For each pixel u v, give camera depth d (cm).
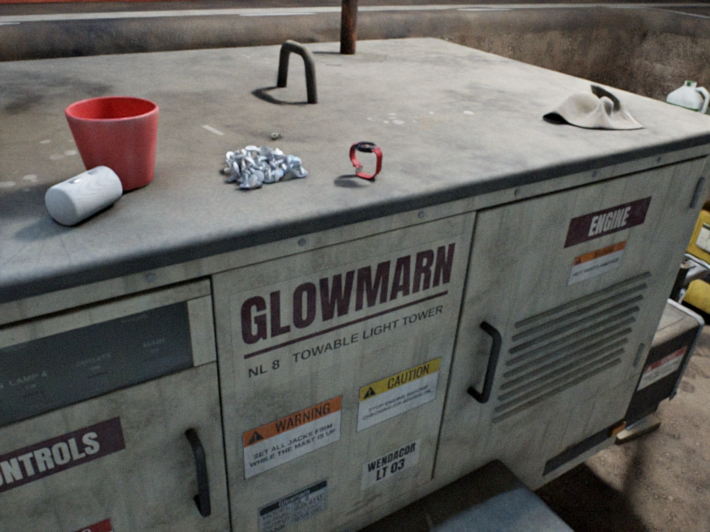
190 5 291.5
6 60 219.0
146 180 76.7
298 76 135.5
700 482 221.0
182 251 65.6
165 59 144.2
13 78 121.8
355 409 97.2
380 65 150.9
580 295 118.9
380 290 87.6
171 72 132.8
